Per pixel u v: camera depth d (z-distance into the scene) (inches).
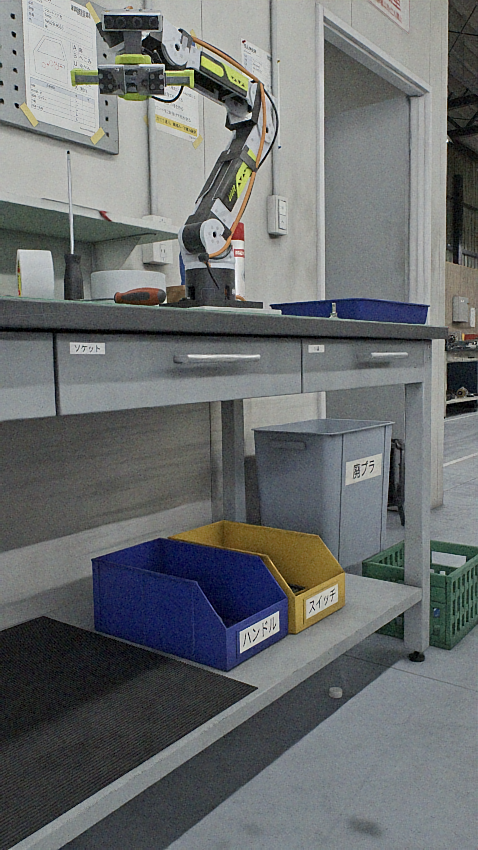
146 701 47.19
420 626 70.15
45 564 66.68
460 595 75.48
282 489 84.54
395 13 118.44
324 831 45.94
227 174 51.53
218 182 52.09
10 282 62.32
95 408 35.50
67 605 66.28
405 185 132.32
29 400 32.37
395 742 56.35
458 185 415.63
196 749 43.03
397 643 75.70
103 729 43.79
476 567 79.85
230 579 61.09
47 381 33.11
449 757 54.13
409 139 132.57
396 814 47.52
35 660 53.94
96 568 59.01
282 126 94.11
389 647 74.70
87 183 68.61
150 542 64.76
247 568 59.88
